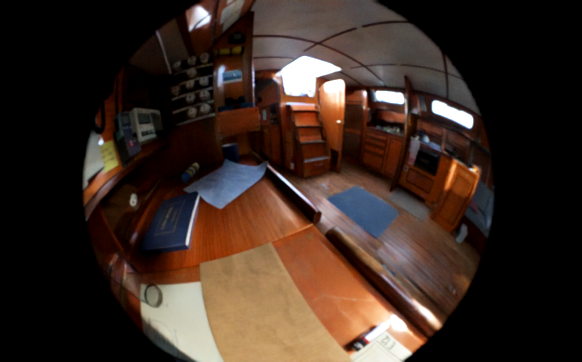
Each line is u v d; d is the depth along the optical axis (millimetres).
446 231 808
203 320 84
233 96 532
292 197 315
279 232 238
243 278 154
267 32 527
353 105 2311
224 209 299
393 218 1278
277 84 1785
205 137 563
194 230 233
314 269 170
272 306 119
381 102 1872
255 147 716
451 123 692
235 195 349
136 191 349
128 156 142
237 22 252
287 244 214
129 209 265
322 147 2411
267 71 1591
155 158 446
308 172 2262
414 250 826
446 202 830
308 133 2248
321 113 2353
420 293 428
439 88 483
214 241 214
